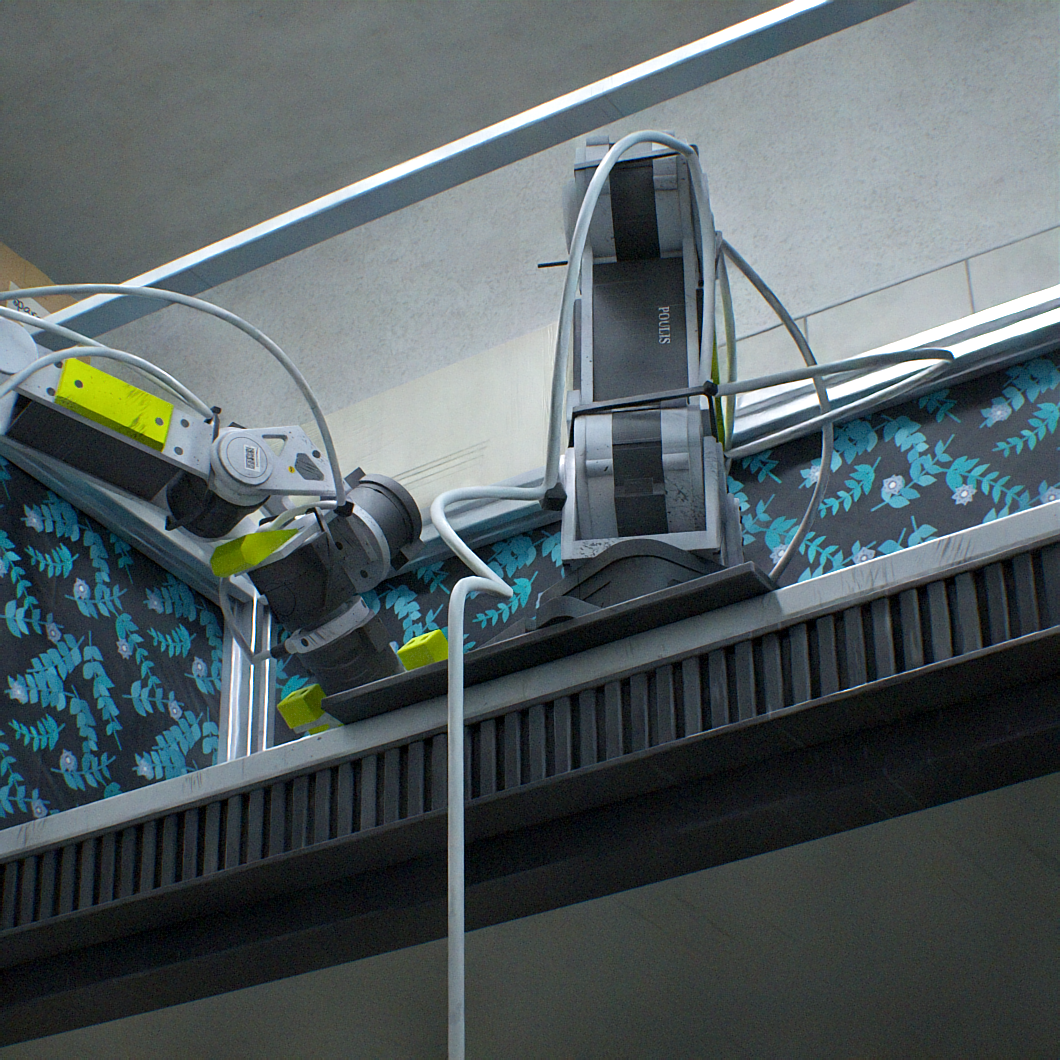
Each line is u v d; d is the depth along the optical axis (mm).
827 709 1061
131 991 1266
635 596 1255
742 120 3229
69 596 2472
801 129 3169
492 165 2165
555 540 2547
